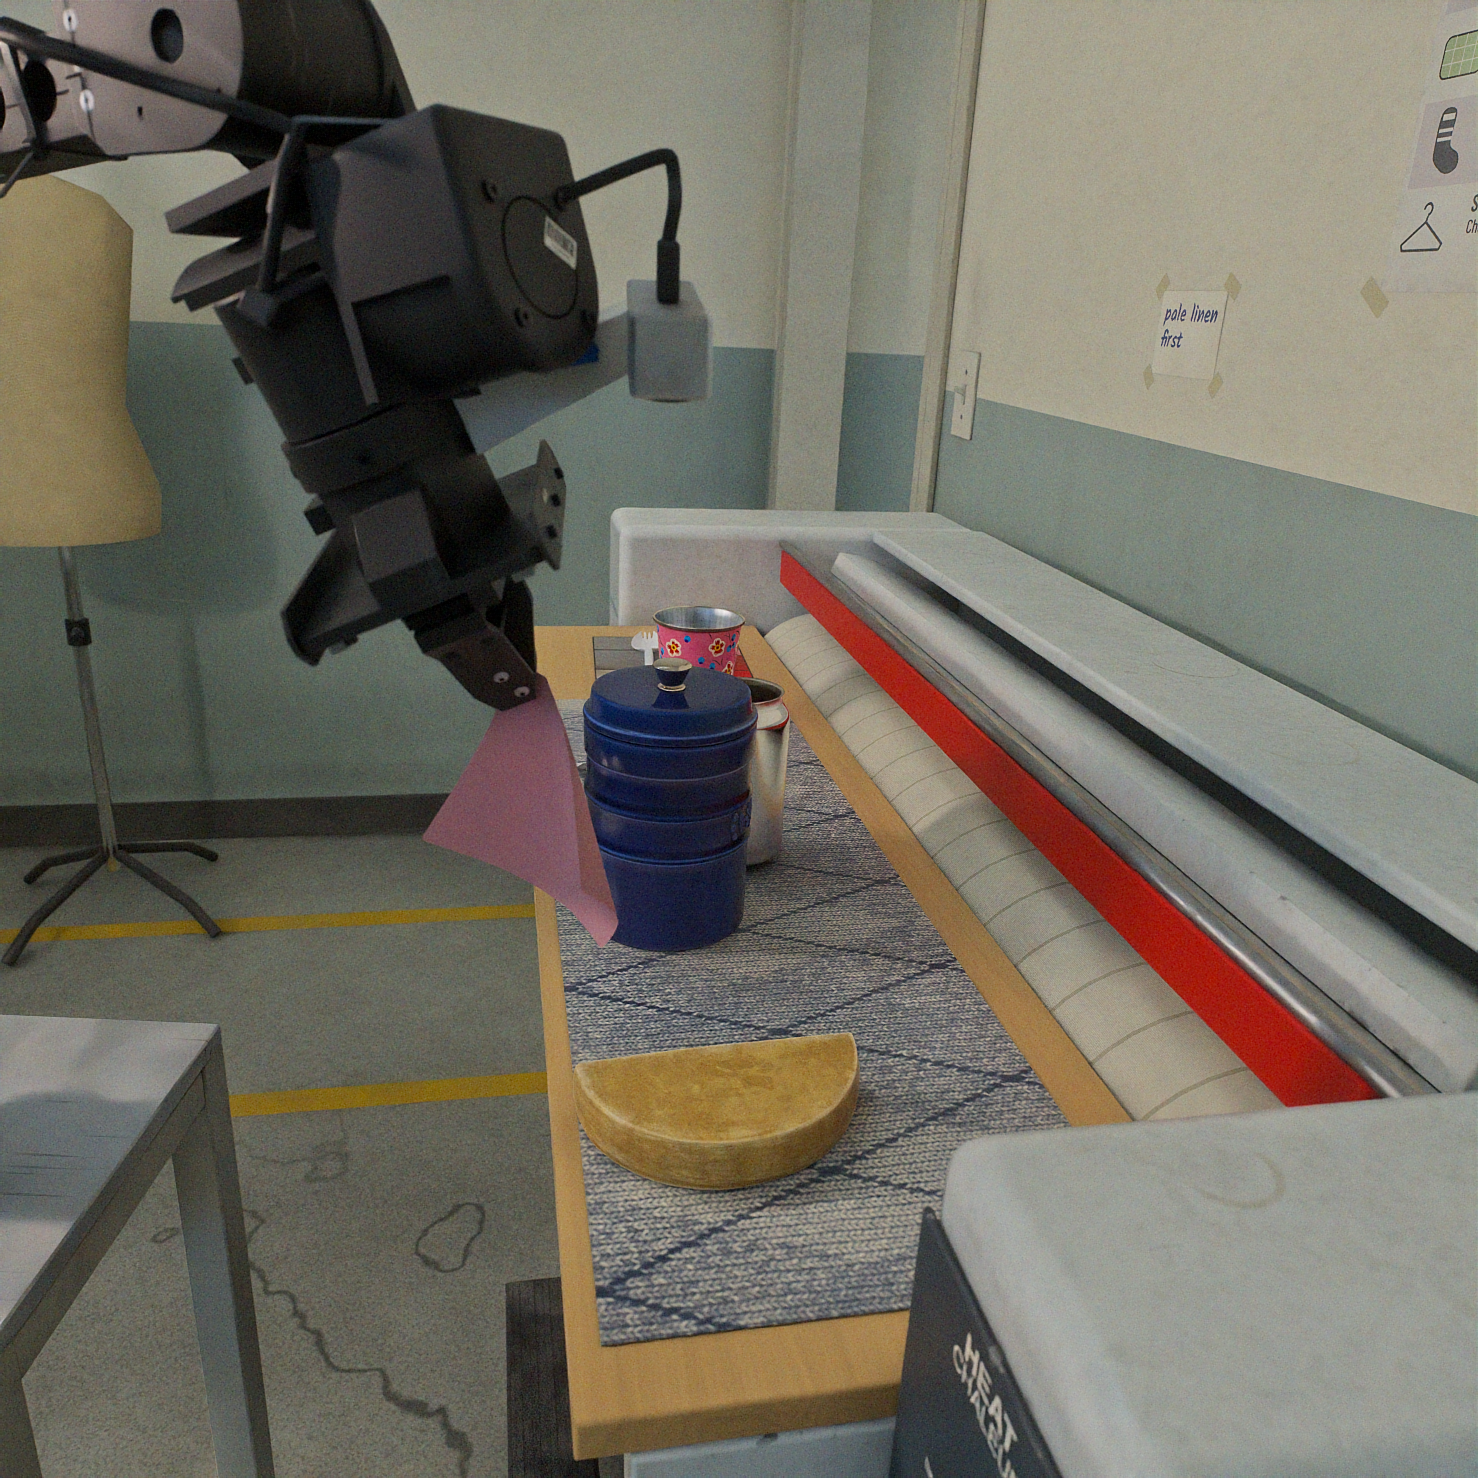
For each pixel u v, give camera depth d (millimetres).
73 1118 796
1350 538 920
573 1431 424
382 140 326
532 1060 2168
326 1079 2088
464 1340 1588
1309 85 954
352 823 3002
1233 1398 302
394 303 343
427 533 376
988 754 815
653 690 701
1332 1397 304
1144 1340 318
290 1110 2006
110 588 2699
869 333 2821
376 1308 1630
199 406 2602
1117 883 647
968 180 1635
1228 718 818
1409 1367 314
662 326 359
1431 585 841
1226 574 1077
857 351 2831
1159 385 1178
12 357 2084
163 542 2686
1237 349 1054
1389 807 681
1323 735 794
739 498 2901
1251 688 888
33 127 400
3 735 2768
